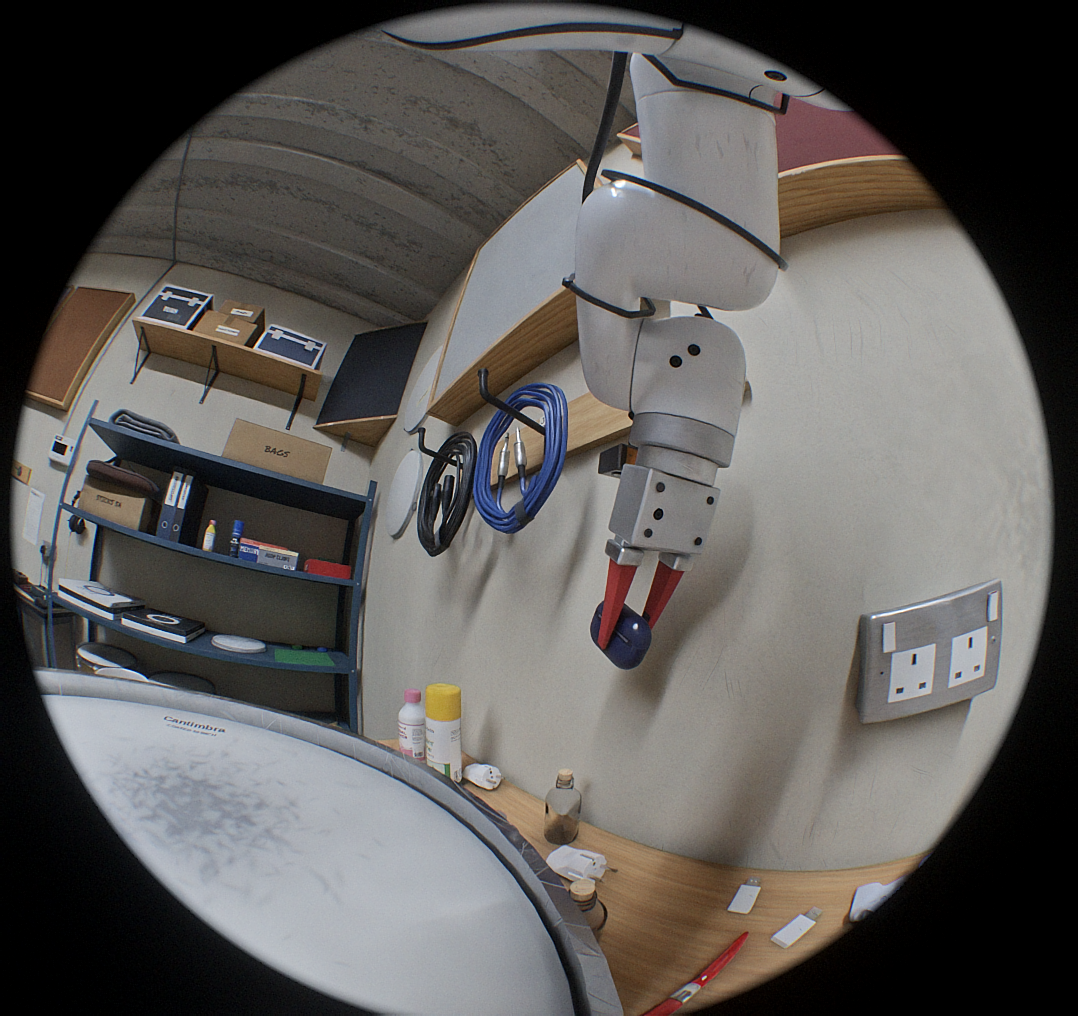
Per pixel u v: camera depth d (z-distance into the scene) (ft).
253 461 3.000
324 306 5.070
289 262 3.755
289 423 4.466
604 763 0.929
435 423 3.084
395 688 2.521
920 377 0.338
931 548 0.329
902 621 0.320
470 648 1.728
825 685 0.501
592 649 1.129
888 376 0.443
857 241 0.385
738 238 0.271
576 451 1.394
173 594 2.523
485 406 2.280
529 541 1.549
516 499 1.707
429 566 2.379
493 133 2.100
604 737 0.971
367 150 1.948
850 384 0.562
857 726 0.373
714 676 0.766
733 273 0.327
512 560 1.615
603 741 0.968
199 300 2.274
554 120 1.785
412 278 5.060
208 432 3.288
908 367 0.372
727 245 0.289
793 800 0.409
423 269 4.872
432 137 2.025
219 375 3.392
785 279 0.716
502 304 1.873
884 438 0.476
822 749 0.427
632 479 0.660
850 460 0.569
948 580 0.263
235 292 3.366
